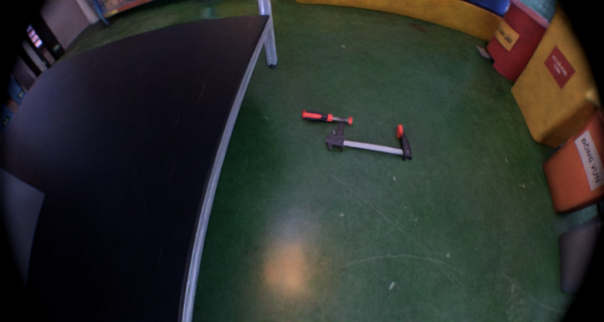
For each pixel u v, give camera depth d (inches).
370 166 23.33
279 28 36.51
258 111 27.05
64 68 23.64
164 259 10.87
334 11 39.89
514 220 19.47
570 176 16.35
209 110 15.77
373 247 19.49
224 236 20.20
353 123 25.95
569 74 14.85
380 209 21.15
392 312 16.57
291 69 30.64
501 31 27.94
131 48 22.02
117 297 9.50
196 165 13.65
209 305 17.12
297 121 26.19
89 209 12.12
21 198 9.51
